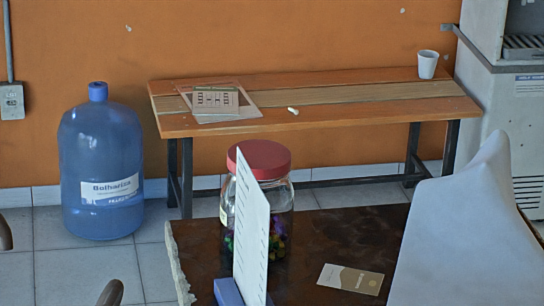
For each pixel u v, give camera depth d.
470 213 1.476
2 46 3.192
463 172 1.491
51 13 3.176
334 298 1.404
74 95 3.320
